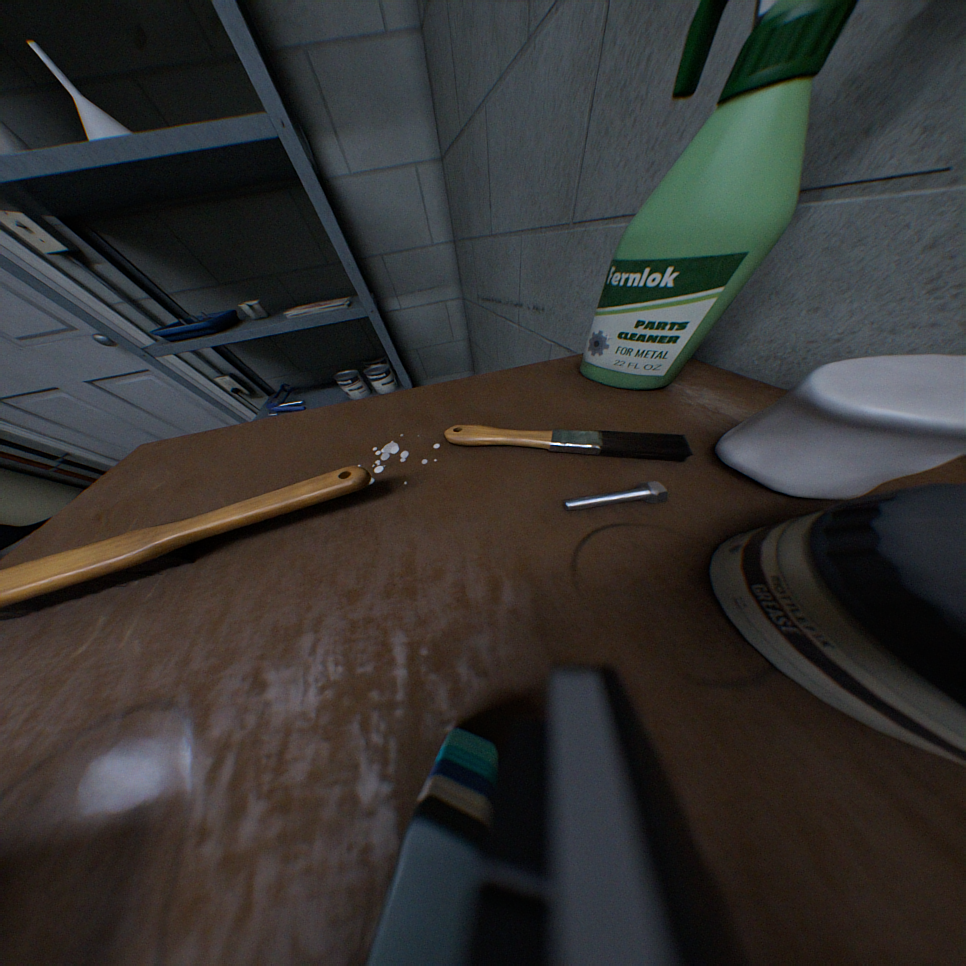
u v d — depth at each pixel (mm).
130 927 71
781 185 121
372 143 668
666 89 212
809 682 81
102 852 81
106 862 80
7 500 1184
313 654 114
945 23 114
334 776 86
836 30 96
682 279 159
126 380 1059
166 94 556
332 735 94
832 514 79
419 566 139
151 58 521
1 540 1333
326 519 173
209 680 112
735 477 153
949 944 56
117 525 198
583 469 175
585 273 371
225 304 900
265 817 82
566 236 379
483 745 83
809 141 158
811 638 74
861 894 61
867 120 139
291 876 73
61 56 502
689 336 183
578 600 116
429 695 99
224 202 702
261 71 401
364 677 106
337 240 589
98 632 136
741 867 65
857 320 166
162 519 196
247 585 144
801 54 99
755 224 130
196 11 492
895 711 64
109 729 104
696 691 90
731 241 137
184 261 785
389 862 73
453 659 106
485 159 506
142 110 566
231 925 69
